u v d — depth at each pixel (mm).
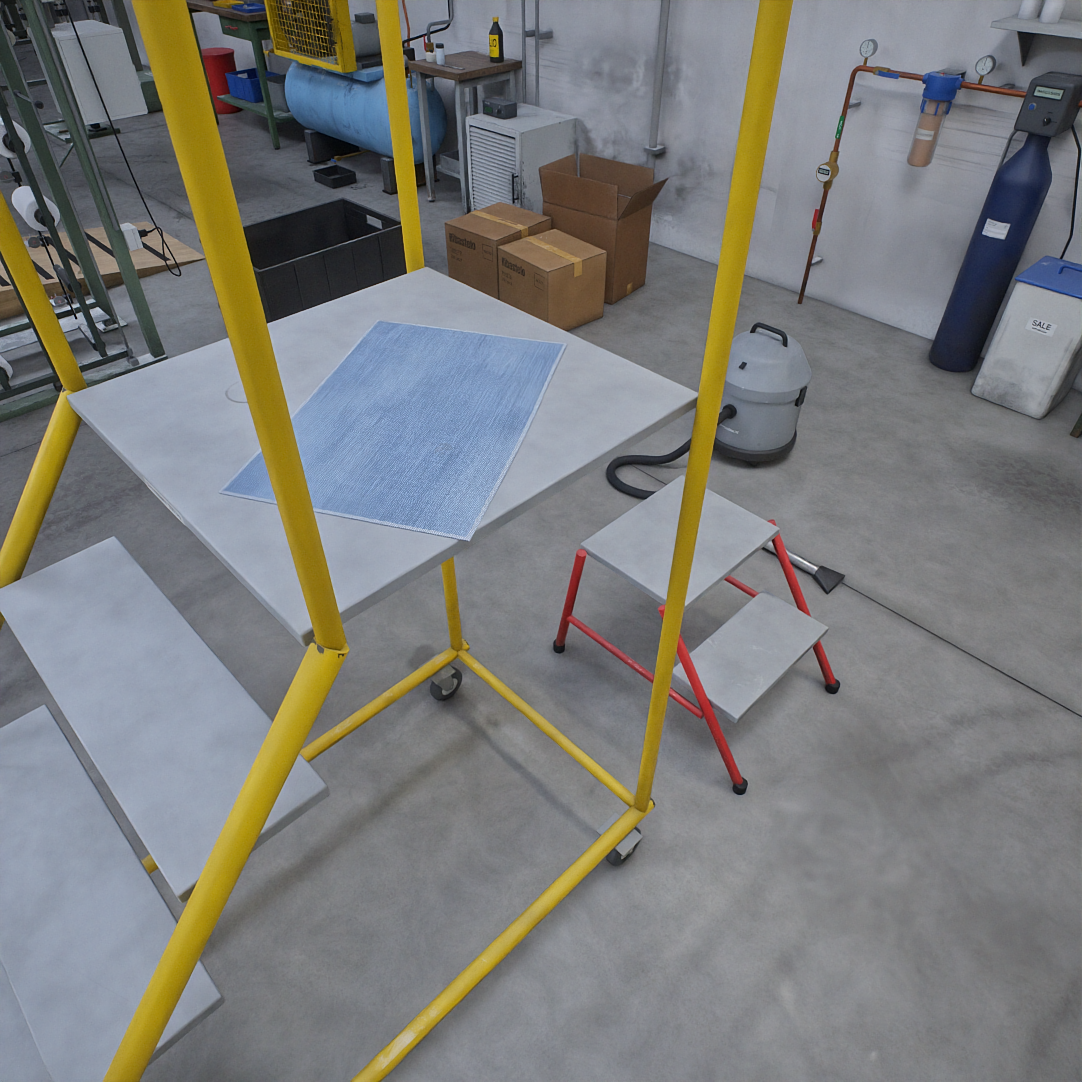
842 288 3890
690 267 4327
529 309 3721
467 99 5159
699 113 4007
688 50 3892
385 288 1307
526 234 3825
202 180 450
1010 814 1884
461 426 993
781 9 735
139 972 959
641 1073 1490
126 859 1067
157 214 4987
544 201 3894
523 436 976
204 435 983
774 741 2040
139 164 5775
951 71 3083
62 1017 923
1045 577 2491
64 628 1062
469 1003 1581
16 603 1097
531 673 2211
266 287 2559
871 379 3415
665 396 1048
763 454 2860
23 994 942
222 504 880
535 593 2447
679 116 4097
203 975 957
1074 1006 1573
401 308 1251
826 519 2709
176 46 407
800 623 2054
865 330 3759
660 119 4187
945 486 2845
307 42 4966
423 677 2004
